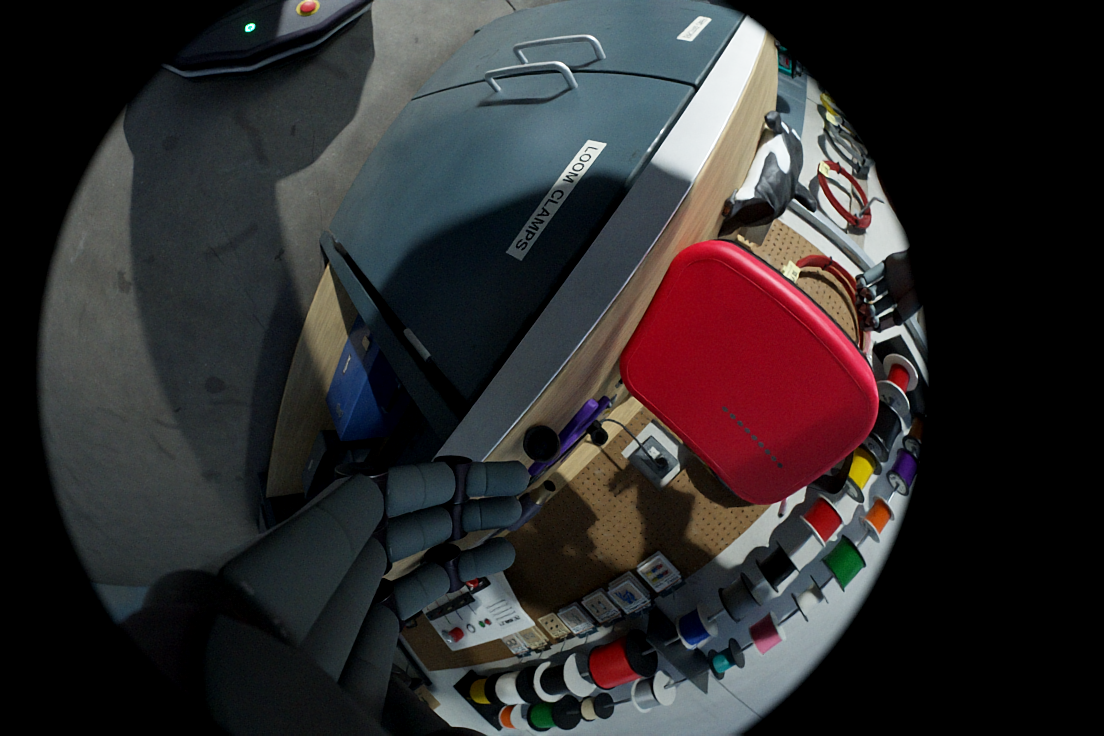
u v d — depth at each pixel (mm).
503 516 91
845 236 248
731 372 175
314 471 991
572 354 178
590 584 715
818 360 102
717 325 174
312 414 943
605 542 718
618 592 612
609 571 690
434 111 371
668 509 624
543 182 216
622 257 158
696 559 537
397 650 1330
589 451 791
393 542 68
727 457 196
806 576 269
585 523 769
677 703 344
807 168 308
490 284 242
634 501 690
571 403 272
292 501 1152
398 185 387
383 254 375
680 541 580
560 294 185
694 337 196
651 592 590
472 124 294
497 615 759
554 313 186
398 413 942
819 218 314
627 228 156
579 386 245
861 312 89
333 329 786
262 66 203
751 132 138
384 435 976
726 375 180
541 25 236
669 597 563
